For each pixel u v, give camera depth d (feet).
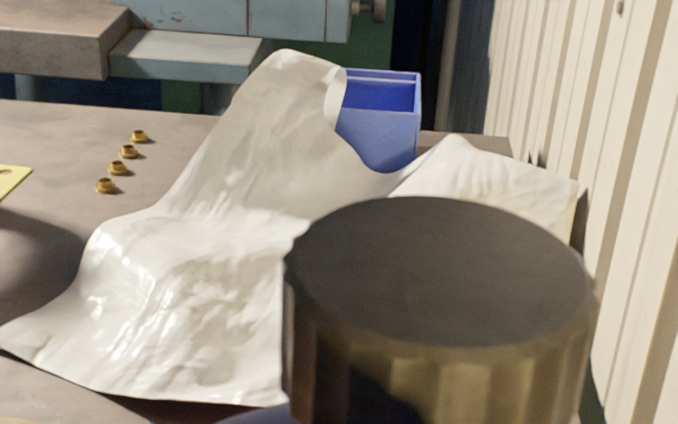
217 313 1.920
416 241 0.454
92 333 1.926
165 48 3.842
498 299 0.410
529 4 3.374
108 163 2.679
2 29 3.654
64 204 2.443
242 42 3.971
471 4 5.645
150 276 1.976
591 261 2.042
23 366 1.836
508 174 2.177
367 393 0.393
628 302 1.746
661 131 1.616
